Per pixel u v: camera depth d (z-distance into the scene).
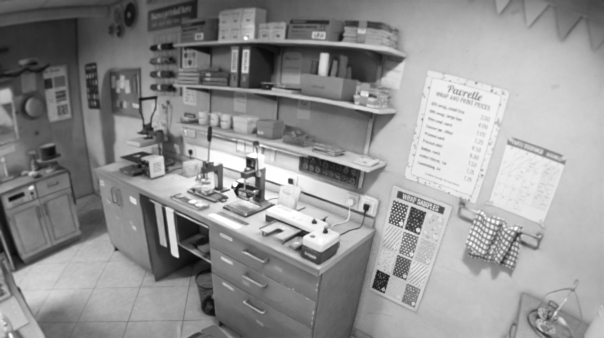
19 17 1.808
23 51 2.572
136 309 2.533
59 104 3.325
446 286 1.937
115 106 3.110
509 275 1.671
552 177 1.324
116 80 2.903
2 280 1.257
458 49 1.298
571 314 1.529
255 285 1.972
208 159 2.086
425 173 1.704
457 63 1.336
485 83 1.310
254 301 2.049
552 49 1.049
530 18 1.023
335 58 1.548
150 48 2.310
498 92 1.293
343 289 2.005
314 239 1.593
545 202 1.395
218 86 1.928
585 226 1.316
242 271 1.986
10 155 2.465
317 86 1.595
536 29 1.044
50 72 3.003
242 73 1.782
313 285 1.695
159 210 2.328
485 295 1.808
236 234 1.835
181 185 2.347
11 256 2.915
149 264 2.733
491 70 1.263
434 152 1.622
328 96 1.593
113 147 3.504
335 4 1.494
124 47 2.618
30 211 2.626
